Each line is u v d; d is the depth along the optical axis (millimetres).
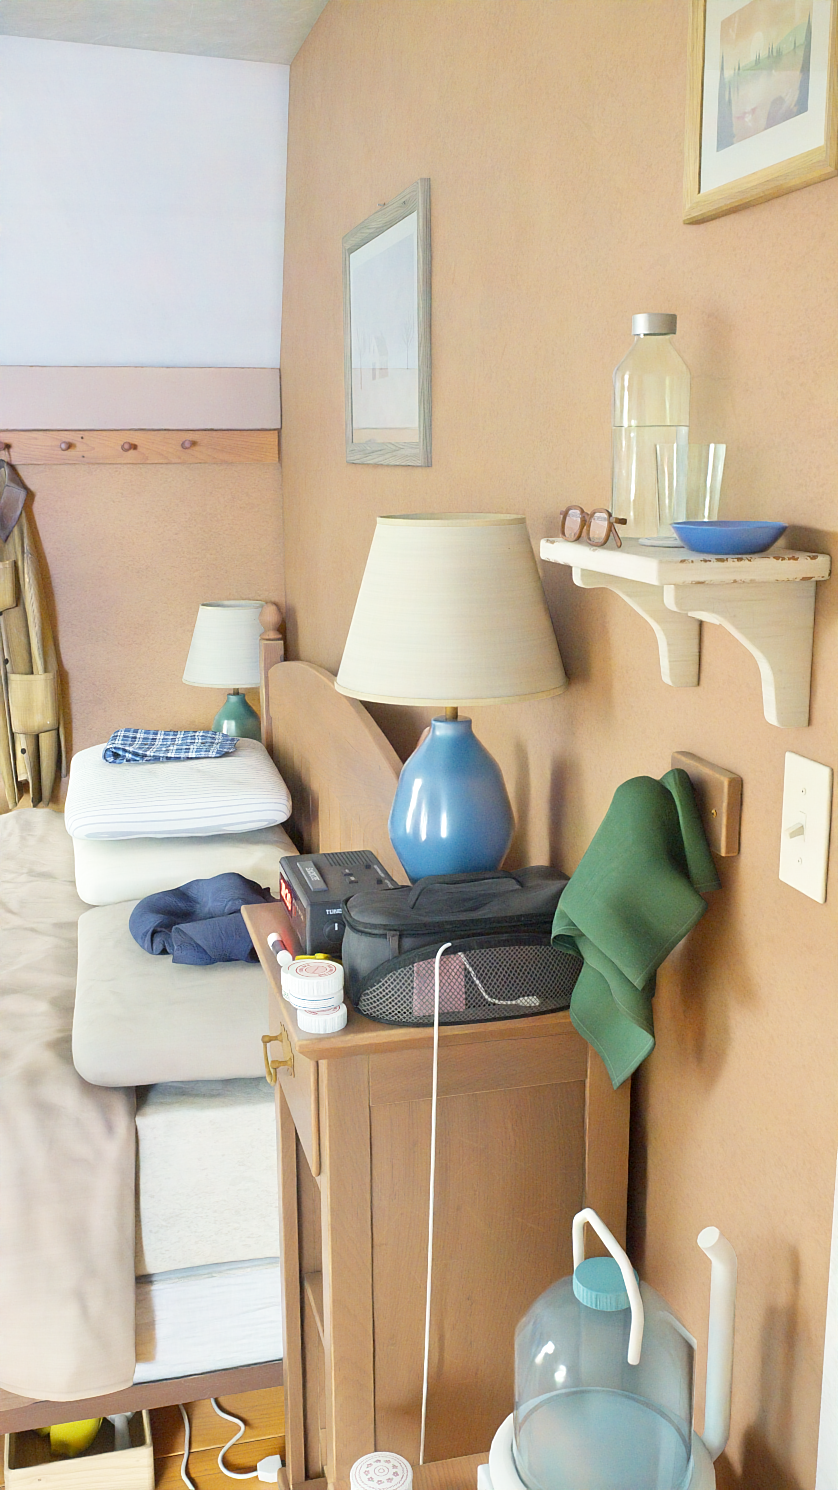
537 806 1813
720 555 1079
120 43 3075
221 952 2036
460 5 1933
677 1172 1441
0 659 3527
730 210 1192
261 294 3542
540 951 1424
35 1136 1778
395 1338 1481
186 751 2872
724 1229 1340
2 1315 1763
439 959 1389
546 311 1670
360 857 1716
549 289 1656
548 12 1605
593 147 1498
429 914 1422
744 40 1145
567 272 1595
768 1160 1243
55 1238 1765
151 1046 1873
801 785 1136
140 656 3744
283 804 2697
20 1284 1755
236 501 3722
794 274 1110
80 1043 1885
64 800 3773
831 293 1059
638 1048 1332
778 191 1104
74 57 3085
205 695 3810
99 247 3365
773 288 1144
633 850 1258
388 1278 1464
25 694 3542
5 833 3065
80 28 2964
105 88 3144
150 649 3746
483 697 1515
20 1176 1754
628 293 1430
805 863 1137
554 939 1322
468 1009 1370
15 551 3538
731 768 1268
